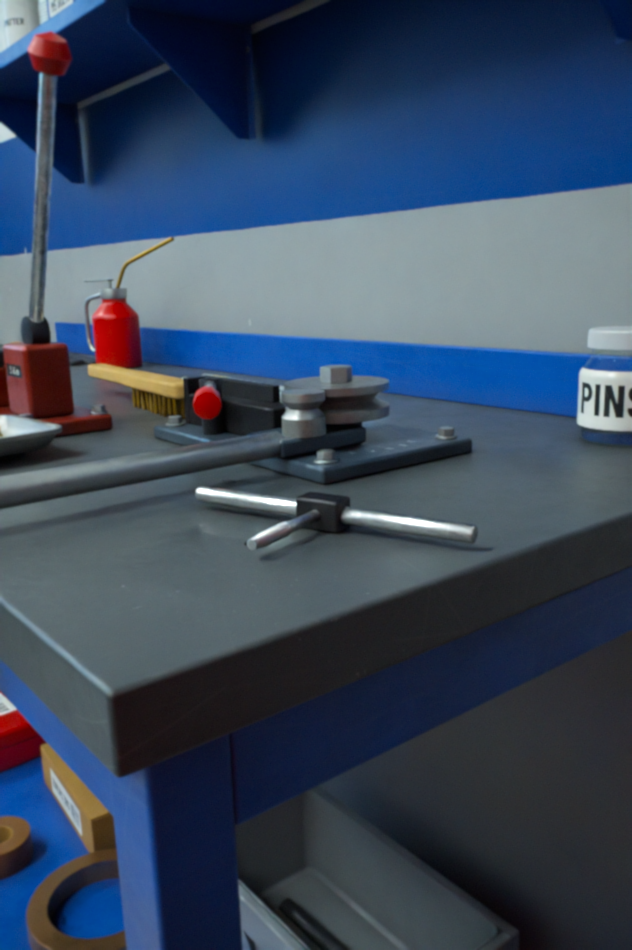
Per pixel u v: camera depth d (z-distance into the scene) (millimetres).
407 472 592
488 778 995
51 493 488
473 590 401
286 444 584
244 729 355
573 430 726
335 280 1061
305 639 339
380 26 927
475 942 913
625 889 863
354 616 354
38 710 433
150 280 1447
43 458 678
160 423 827
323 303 1087
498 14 805
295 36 1042
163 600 369
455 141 872
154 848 335
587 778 878
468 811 1033
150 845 335
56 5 1112
